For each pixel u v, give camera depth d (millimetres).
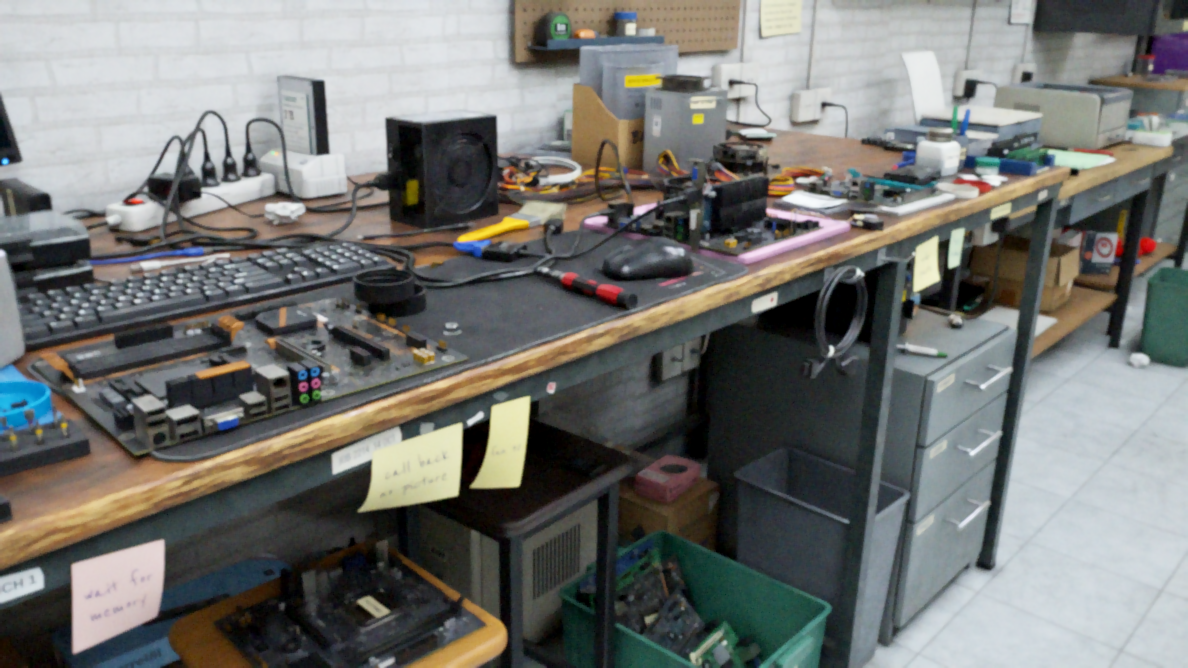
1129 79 4784
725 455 2233
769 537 1951
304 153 1628
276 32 1656
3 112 1303
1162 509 2630
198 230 1402
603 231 1433
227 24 1592
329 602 1207
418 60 1879
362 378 884
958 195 1712
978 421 2086
